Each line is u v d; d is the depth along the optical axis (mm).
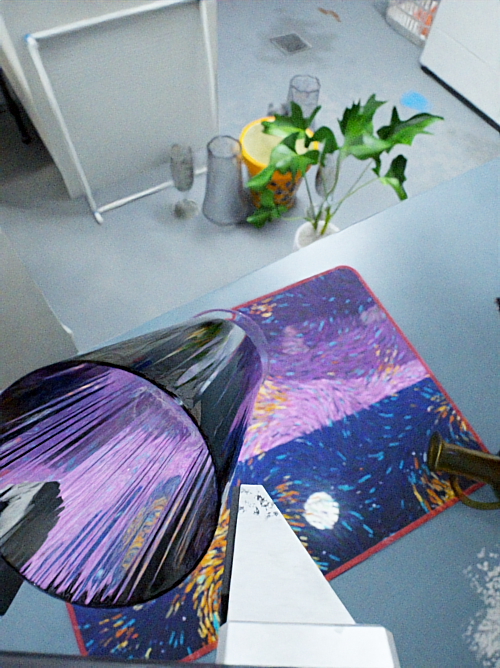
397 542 376
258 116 1868
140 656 327
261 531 95
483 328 482
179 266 1480
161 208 1596
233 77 1990
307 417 423
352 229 539
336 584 359
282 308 479
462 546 377
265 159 1600
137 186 1641
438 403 436
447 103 1989
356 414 427
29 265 1451
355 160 1771
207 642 334
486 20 1725
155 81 1417
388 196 1686
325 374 445
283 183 1453
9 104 1577
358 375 446
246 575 84
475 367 459
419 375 450
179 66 1420
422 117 1031
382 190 1700
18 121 1642
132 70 1317
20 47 1136
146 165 1554
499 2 1652
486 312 492
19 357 1120
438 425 426
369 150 1033
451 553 374
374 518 383
